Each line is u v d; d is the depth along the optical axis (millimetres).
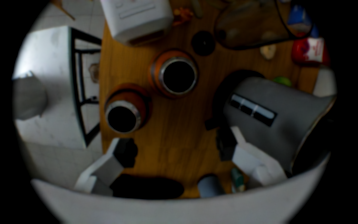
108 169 71
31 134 369
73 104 361
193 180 392
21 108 241
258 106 182
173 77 268
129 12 144
